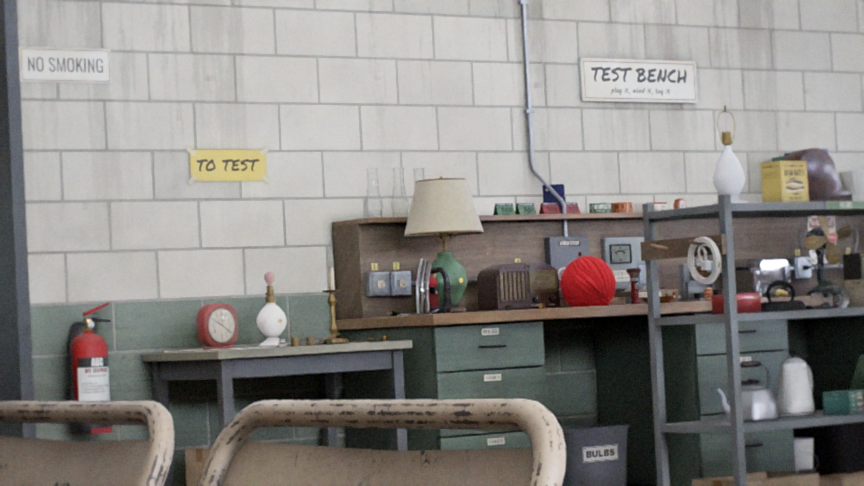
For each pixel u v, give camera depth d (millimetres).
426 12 9955
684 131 10752
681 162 10729
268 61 9484
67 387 8874
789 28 11181
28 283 8803
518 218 9805
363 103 9740
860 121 11417
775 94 11101
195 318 9214
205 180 9271
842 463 10429
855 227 10593
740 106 10965
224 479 1809
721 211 7663
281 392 9422
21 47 8850
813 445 10355
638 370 10079
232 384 8576
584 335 10336
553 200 10149
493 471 1534
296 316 9484
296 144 9536
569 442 9579
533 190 10224
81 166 8969
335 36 9679
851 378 10838
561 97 10348
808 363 11111
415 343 9102
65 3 8973
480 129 10080
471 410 1551
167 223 9169
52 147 8903
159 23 9205
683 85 10737
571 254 9993
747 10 11030
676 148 10717
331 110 9645
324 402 1712
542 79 10292
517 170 10180
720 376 9818
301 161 9544
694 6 10838
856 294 8153
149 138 9146
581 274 9481
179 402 9148
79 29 9001
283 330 9444
